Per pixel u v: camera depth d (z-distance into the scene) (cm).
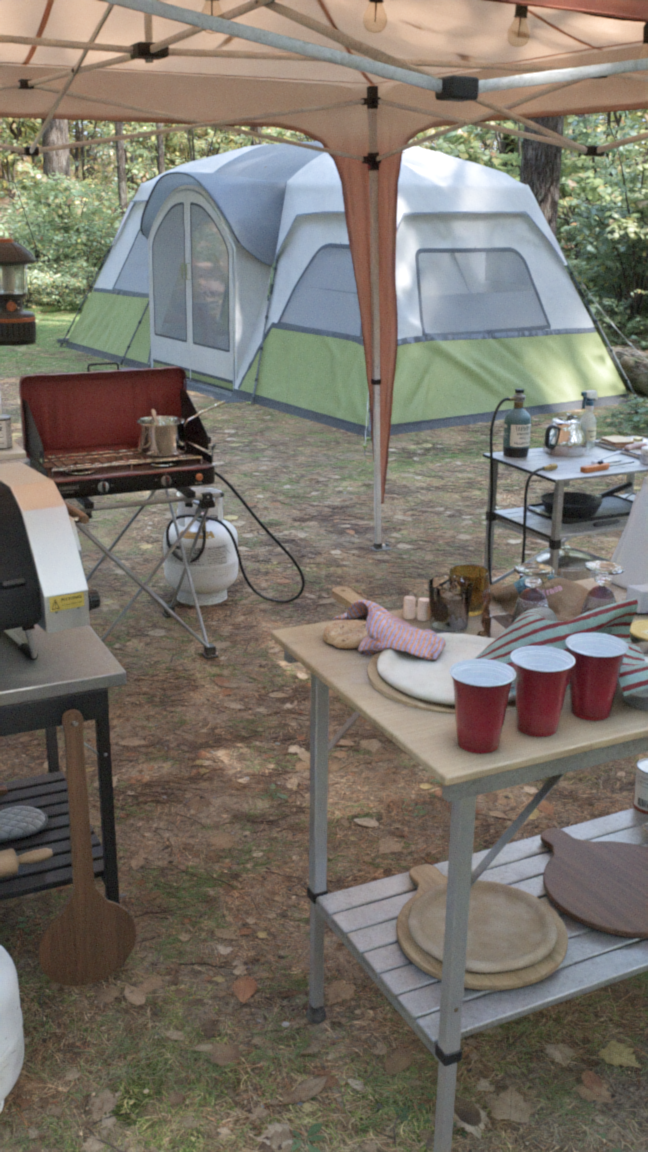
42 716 220.0
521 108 398.8
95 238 1732.9
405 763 341.1
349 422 827.4
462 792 162.0
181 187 990.9
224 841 297.9
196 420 409.7
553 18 338.7
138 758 341.6
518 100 392.3
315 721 211.4
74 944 235.3
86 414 408.7
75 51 408.4
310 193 921.8
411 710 177.7
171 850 293.2
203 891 276.1
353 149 489.5
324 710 211.3
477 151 1747.2
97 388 408.1
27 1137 201.8
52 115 388.6
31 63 416.9
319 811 217.5
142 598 477.3
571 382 935.0
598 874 227.2
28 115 425.0
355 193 496.7
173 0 383.9
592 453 428.1
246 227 926.6
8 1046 198.0
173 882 279.8
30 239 1707.3
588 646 178.6
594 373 951.6
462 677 167.1
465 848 169.3
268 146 1094.0
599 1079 217.3
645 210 1420.6
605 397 953.0
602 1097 213.0
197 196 969.0
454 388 862.6
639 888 222.6
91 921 235.4
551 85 382.7
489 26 360.5
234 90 458.0
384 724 172.9
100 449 414.7
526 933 207.4
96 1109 208.4
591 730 171.7
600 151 359.6
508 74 402.2
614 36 337.6
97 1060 220.7
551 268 945.6
